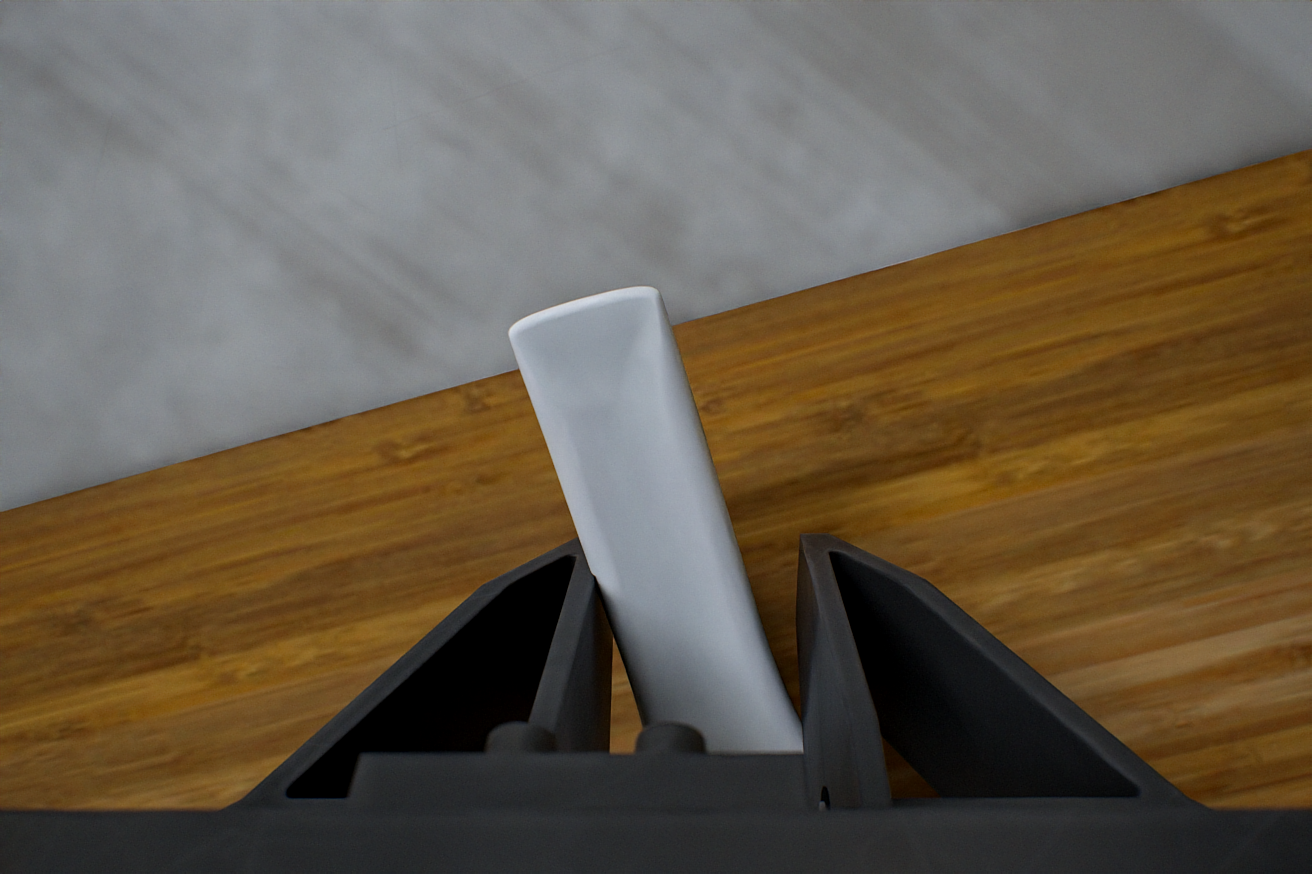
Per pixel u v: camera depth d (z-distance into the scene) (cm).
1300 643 13.6
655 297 9.3
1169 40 12.7
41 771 14.7
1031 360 13.1
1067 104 12.8
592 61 13.0
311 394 13.8
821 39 12.8
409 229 13.4
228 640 14.2
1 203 13.6
